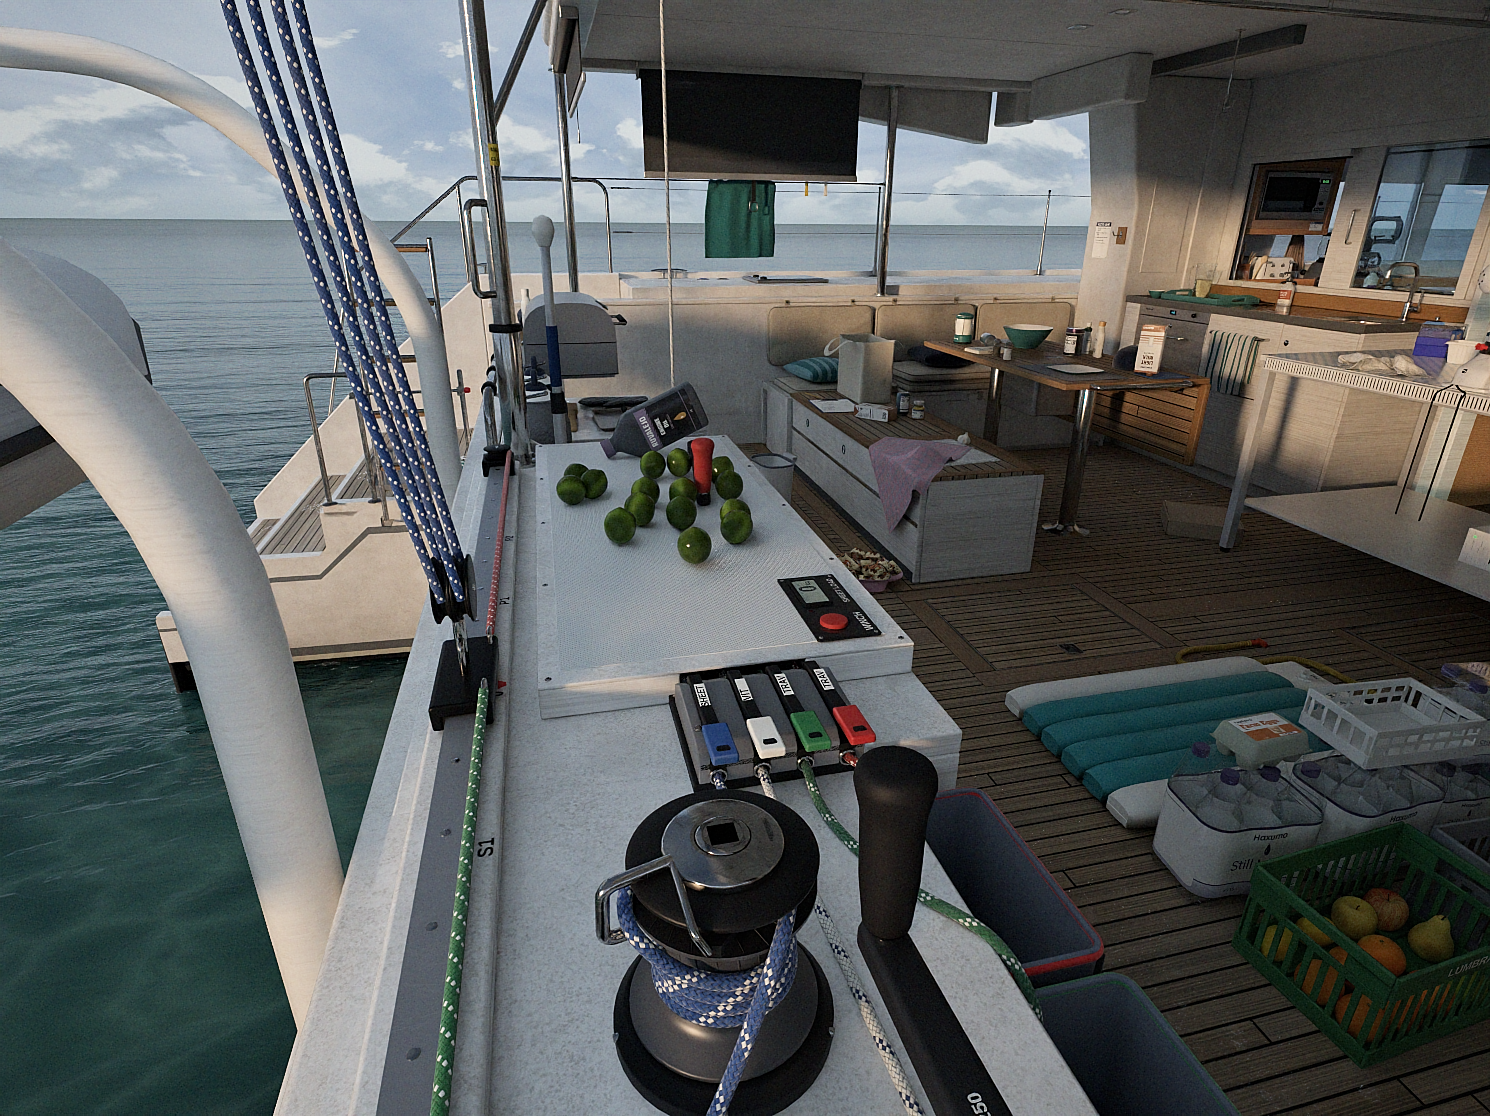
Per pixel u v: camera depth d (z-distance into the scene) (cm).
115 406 71.5
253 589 81.6
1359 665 264.4
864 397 426.2
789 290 510.2
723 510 132.7
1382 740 171.3
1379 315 404.0
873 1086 53.2
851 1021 57.5
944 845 88.6
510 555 129.4
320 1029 76.1
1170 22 340.5
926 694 97.6
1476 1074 136.8
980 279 580.6
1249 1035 143.1
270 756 86.6
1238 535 364.4
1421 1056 139.7
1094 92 426.3
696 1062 51.4
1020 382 387.2
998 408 430.0
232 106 212.5
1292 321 390.7
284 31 61.8
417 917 59.3
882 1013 58.1
